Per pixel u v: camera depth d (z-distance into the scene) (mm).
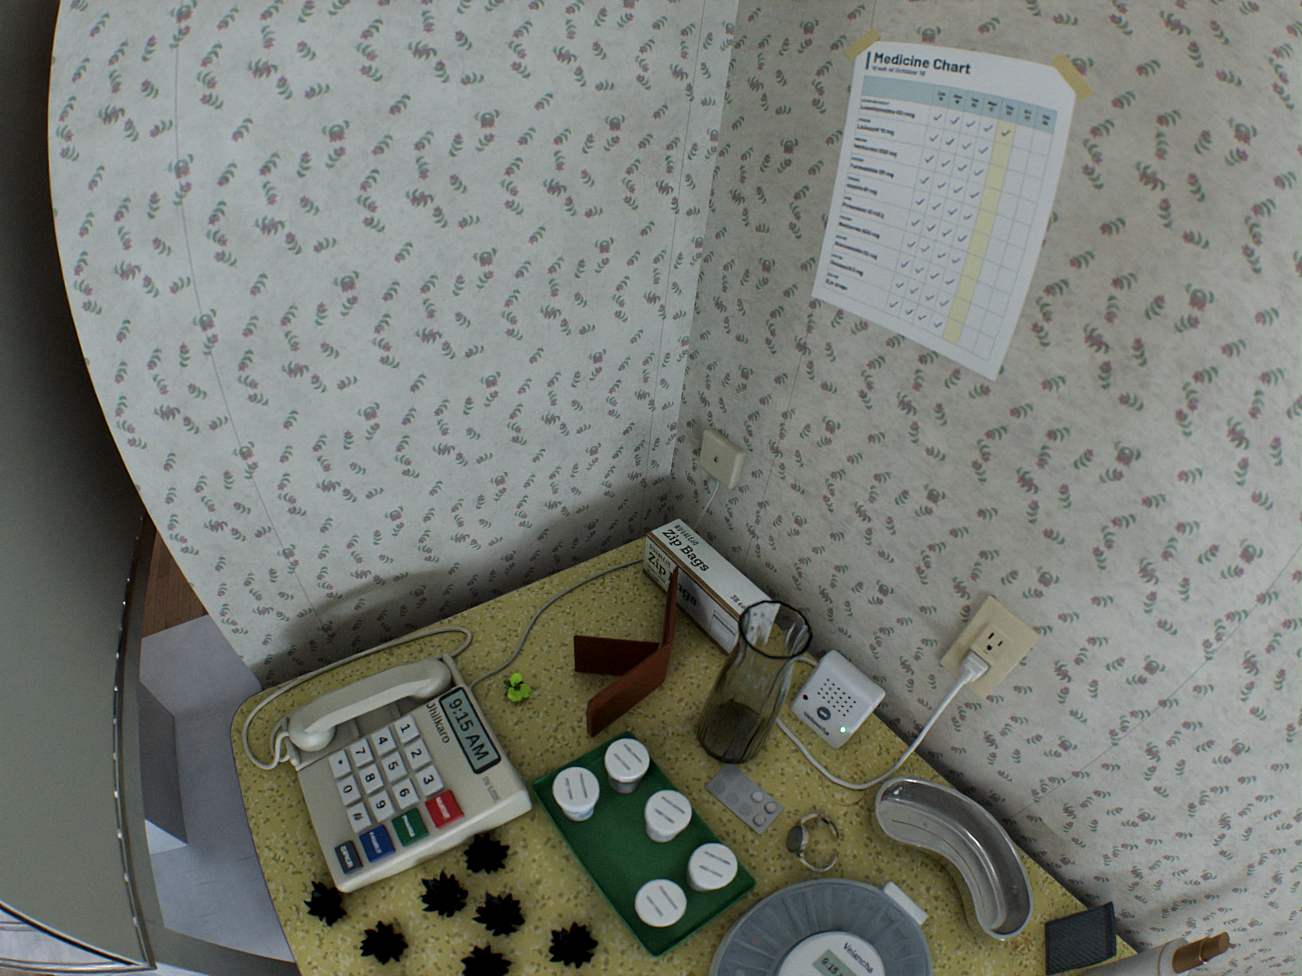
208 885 546
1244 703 235
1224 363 224
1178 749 293
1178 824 285
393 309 438
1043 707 422
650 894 355
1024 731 445
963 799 462
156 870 506
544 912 379
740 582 652
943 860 423
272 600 503
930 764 567
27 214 185
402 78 313
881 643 590
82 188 171
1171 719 301
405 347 468
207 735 801
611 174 494
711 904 402
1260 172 144
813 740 563
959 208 362
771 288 564
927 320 426
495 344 533
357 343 433
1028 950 322
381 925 319
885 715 614
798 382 579
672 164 529
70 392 330
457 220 428
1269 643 216
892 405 489
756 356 619
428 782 414
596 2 358
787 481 643
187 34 164
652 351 680
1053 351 342
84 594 306
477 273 473
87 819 174
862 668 627
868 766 537
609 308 599
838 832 471
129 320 264
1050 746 419
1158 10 141
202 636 992
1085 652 375
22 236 186
